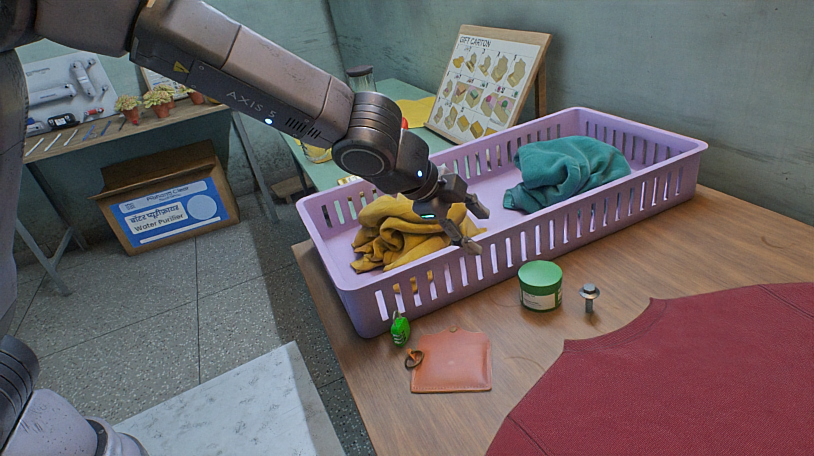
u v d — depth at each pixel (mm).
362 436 1489
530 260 772
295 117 373
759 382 531
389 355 673
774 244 732
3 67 318
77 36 304
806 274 666
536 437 522
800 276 665
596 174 859
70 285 2664
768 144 794
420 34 1916
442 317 722
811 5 671
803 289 636
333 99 383
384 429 570
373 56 2574
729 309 630
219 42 336
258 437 740
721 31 799
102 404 1812
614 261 764
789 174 780
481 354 637
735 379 540
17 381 430
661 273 720
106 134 2329
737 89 809
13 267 402
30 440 439
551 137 1107
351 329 735
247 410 790
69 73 2548
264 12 2919
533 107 1376
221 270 2514
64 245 2723
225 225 2946
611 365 586
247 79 344
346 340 716
